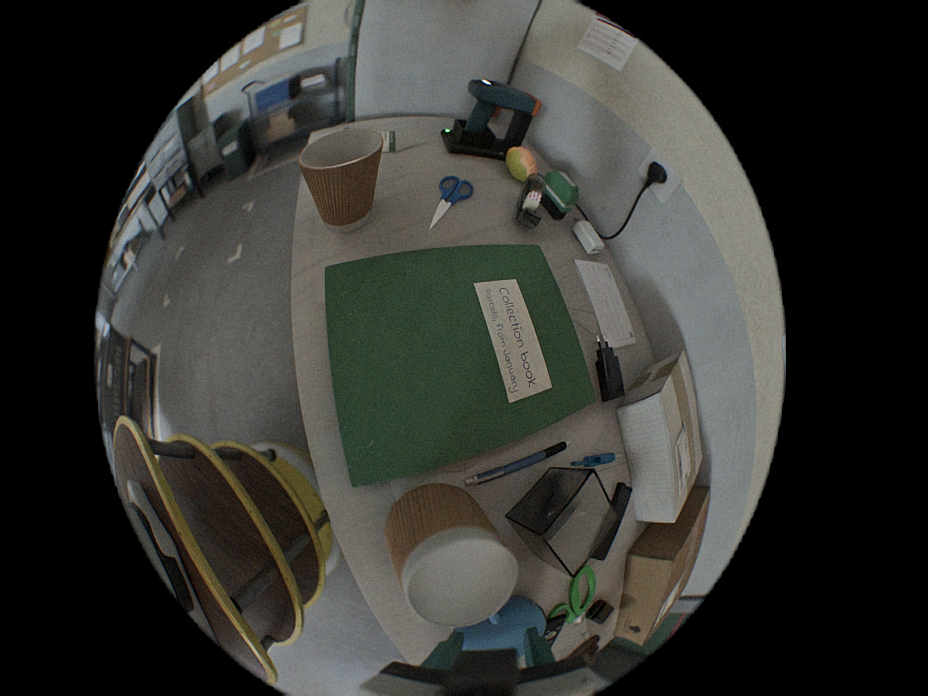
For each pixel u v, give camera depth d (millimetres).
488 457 240
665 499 180
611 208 364
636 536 228
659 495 194
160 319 830
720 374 179
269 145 1248
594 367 299
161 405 694
